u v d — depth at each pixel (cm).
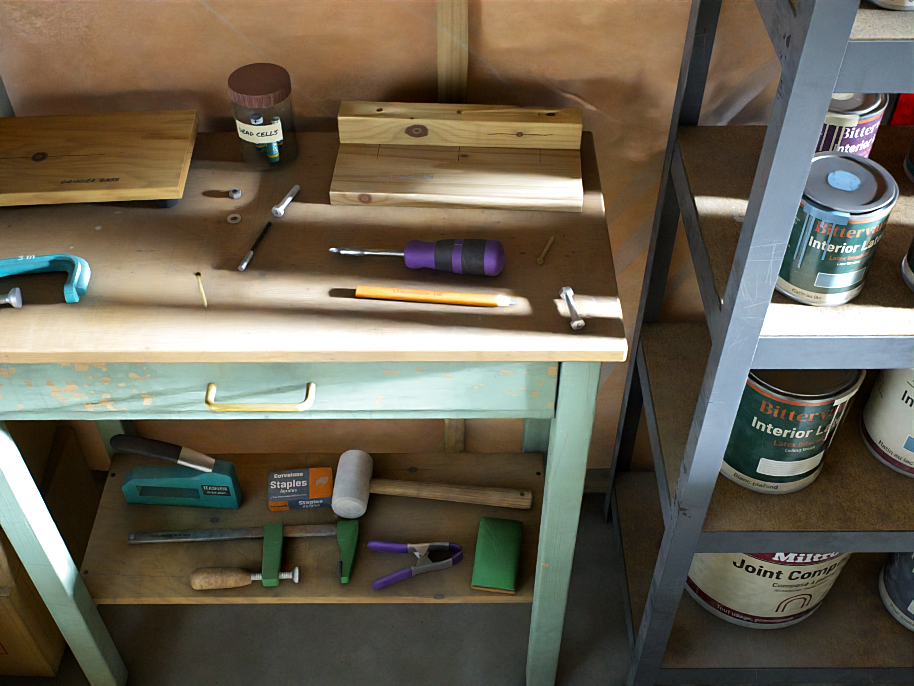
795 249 107.2
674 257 155.9
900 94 137.2
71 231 120.6
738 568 154.5
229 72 133.1
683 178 127.4
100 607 181.5
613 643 176.6
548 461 128.8
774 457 131.8
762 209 94.8
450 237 119.7
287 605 181.7
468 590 156.6
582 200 121.6
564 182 123.8
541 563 141.1
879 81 85.4
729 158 128.6
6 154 124.7
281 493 165.7
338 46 130.5
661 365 153.3
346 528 162.3
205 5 126.6
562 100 135.7
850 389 124.4
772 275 100.7
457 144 128.6
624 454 183.8
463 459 173.8
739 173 126.5
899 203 122.4
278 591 156.5
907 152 129.4
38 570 141.7
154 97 135.6
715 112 138.0
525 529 164.2
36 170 122.3
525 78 134.6
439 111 127.5
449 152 128.0
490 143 128.3
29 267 114.5
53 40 129.1
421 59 133.5
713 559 157.5
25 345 107.8
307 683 171.7
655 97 134.9
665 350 155.4
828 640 163.9
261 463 173.3
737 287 102.4
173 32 128.8
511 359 108.5
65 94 134.4
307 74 133.1
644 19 126.6
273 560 157.7
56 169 122.3
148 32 128.5
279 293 113.2
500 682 171.8
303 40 130.0
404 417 119.7
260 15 127.6
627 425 177.9
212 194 125.3
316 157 130.5
